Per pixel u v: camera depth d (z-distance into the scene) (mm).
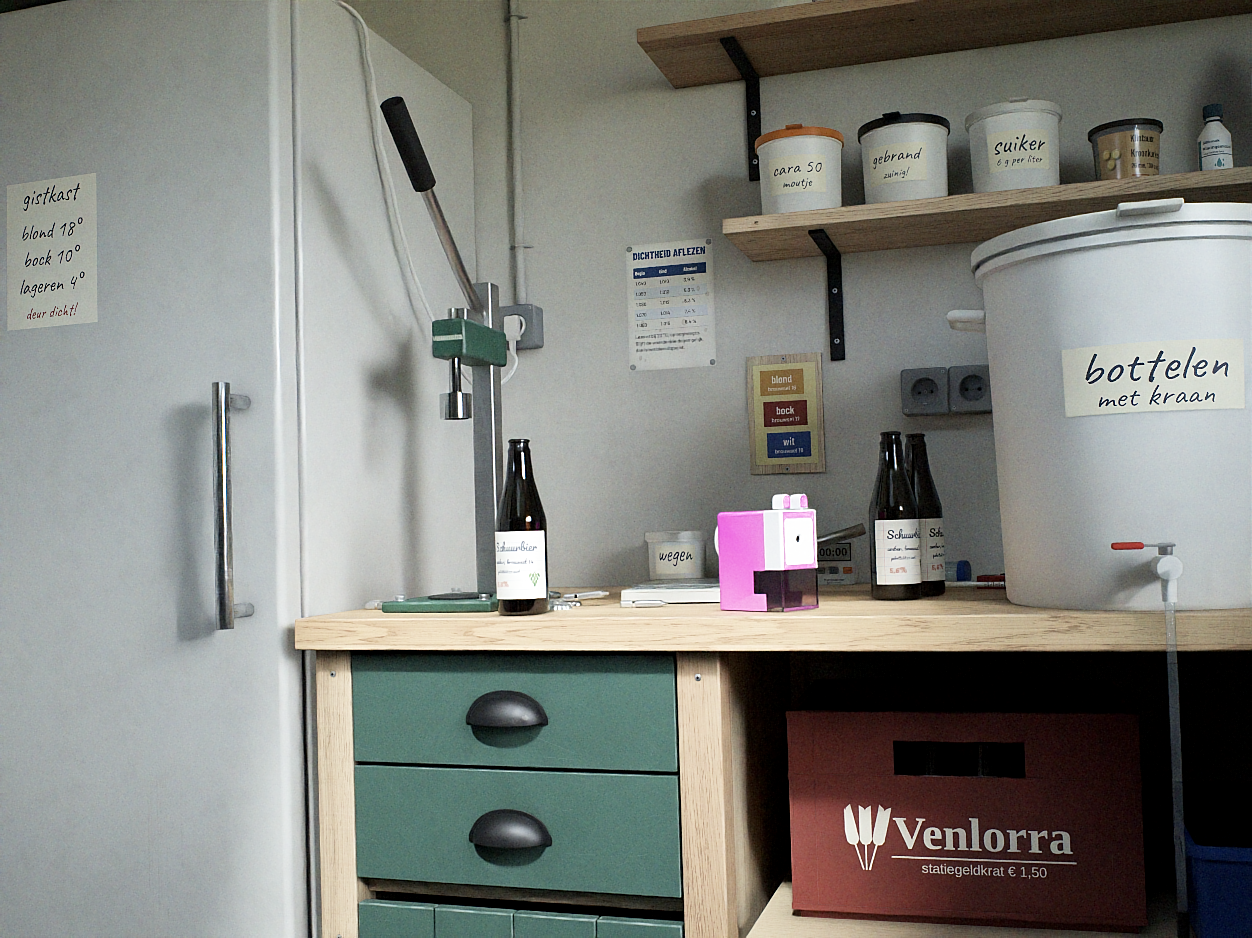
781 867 1792
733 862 1410
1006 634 1264
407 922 1486
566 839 1429
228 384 1522
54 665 1649
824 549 1914
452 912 1469
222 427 1513
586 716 1426
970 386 1887
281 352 1567
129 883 1603
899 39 1873
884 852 1480
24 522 1671
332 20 1717
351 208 1748
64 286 1662
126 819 1608
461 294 2088
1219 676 1793
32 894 1649
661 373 2060
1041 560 1331
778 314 2004
